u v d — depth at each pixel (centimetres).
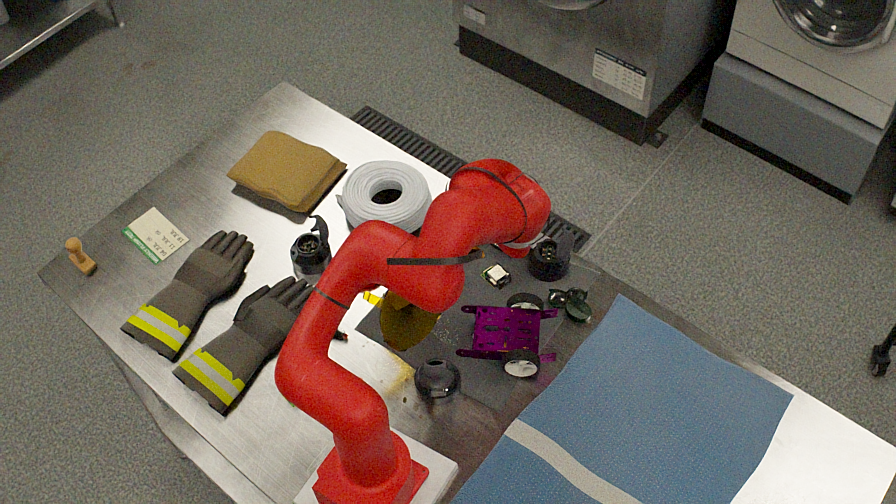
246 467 134.0
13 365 247.3
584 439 135.8
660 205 282.7
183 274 156.3
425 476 130.4
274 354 147.5
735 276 263.6
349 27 347.1
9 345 252.0
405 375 144.5
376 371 145.1
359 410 107.6
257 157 172.8
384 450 115.8
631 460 133.0
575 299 151.7
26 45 317.7
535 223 128.0
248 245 161.2
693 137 302.7
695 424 136.7
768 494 128.7
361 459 114.2
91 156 304.1
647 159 296.2
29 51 347.1
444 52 335.1
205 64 335.2
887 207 280.2
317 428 138.4
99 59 340.6
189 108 318.8
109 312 153.6
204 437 137.4
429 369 133.1
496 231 114.7
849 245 270.1
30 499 219.4
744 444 133.9
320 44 340.5
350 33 344.5
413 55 334.4
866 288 259.0
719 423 136.6
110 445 230.6
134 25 354.5
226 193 171.7
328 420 109.0
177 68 334.4
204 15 356.5
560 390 141.4
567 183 289.8
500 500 129.5
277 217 167.3
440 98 318.0
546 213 128.5
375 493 121.5
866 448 132.6
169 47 343.4
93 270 159.6
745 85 280.0
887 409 231.7
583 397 140.6
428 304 110.2
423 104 316.1
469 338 148.8
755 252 269.3
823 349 245.5
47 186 295.2
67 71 336.7
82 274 159.3
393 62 331.9
